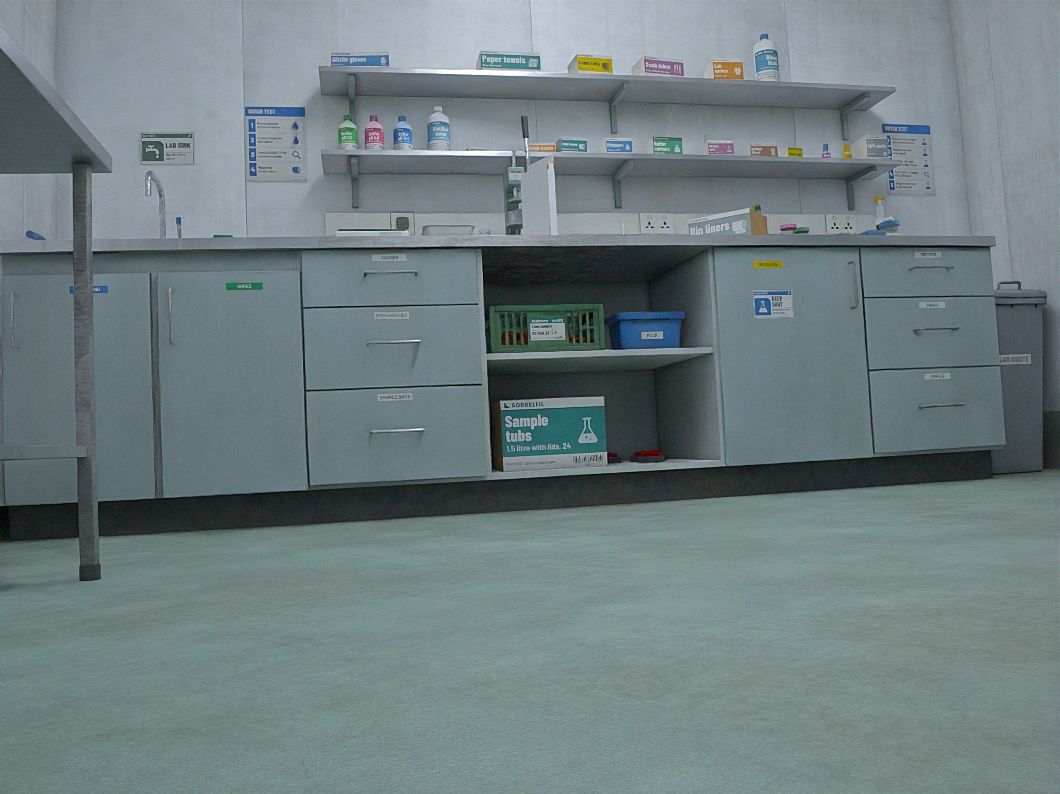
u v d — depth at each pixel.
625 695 0.773
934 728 0.642
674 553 1.677
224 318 2.674
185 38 3.361
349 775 0.612
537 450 2.957
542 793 0.565
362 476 2.723
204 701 0.812
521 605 1.225
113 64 3.304
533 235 2.853
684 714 0.711
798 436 3.008
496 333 2.952
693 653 0.909
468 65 3.568
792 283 3.039
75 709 0.798
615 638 0.996
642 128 3.694
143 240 2.623
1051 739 0.602
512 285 3.526
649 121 3.702
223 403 2.658
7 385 2.544
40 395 2.560
